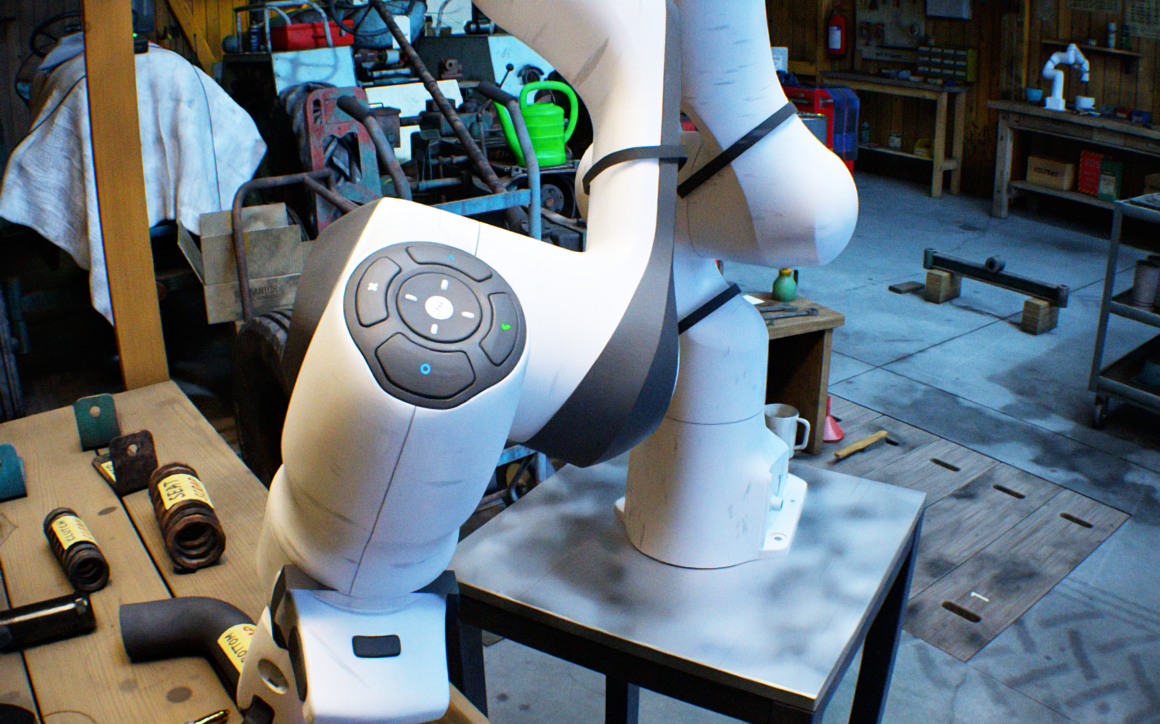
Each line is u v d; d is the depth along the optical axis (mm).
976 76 7083
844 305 4534
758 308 2914
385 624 410
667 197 470
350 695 389
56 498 1008
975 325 4258
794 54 8586
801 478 1056
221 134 3152
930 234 5998
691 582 871
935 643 2098
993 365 3773
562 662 2097
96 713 676
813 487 1036
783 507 978
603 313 437
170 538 855
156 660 747
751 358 843
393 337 332
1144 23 5756
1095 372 3095
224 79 5354
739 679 745
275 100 4124
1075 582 2279
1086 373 3677
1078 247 5806
